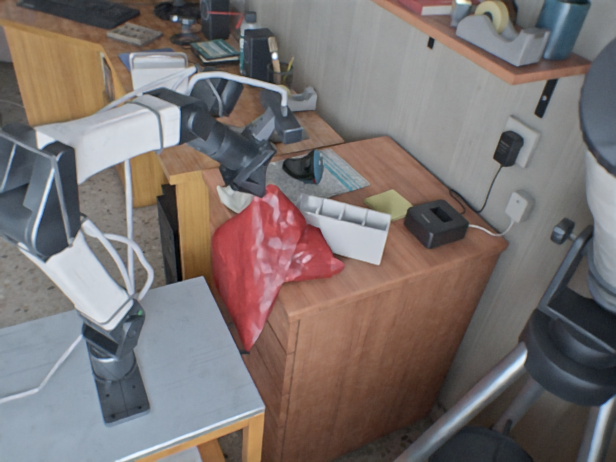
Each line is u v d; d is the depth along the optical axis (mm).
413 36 1353
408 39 1373
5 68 3244
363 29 1540
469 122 1247
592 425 656
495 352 1349
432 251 1149
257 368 1303
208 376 880
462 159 1297
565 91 1003
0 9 2054
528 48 866
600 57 259
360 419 1447
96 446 772
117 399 821
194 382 868
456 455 944
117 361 816
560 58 918
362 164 1391
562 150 1038
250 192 935
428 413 1663
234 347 929
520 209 1137
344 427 1431
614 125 248
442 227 1143
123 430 794
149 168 2238
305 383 1184
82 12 2064
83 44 1904
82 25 1999
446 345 1407
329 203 1113
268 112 849
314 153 1281
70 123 609
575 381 611
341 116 1765
